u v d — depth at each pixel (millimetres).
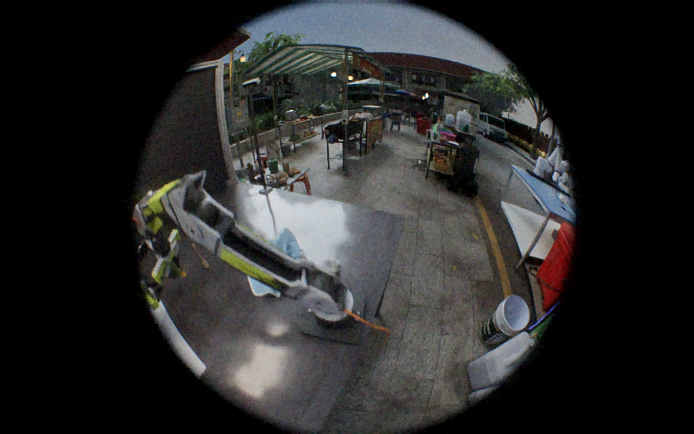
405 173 3374
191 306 377
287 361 320
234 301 433
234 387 224
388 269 559
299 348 353
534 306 755
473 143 7091
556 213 931
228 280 489
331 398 254
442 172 3010
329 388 275
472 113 5573
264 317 410
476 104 5266
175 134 553
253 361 302
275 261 338
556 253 721
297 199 884
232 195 934
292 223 735
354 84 6207
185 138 630
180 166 657
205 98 641
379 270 556
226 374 247
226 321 375
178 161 634
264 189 945
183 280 446
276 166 2134
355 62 2289
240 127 2785
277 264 343
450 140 2942
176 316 325
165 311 318
